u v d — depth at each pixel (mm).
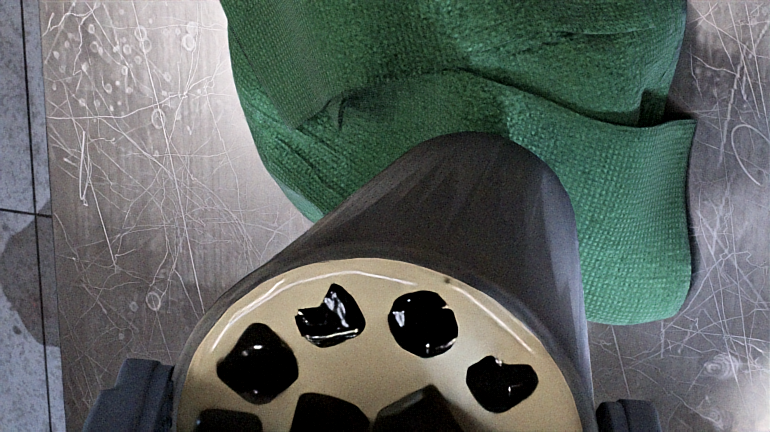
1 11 1513
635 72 425
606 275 448
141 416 268
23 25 1508
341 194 471
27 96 1531
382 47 421
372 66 420
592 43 423
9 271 1608
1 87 1541
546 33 421
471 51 421
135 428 265
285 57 461
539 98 425
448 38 423
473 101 433
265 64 472
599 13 427
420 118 457
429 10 424
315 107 456
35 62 1515
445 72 436
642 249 446
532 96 426
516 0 420
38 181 1557
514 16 418
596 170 427
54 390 1632
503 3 420
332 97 430
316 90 449
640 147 425
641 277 450
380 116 466
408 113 459
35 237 1580
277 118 484
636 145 424
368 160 473
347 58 423
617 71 422
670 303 459
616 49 423
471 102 433
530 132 431
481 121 434
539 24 417
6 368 1651
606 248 441
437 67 425
